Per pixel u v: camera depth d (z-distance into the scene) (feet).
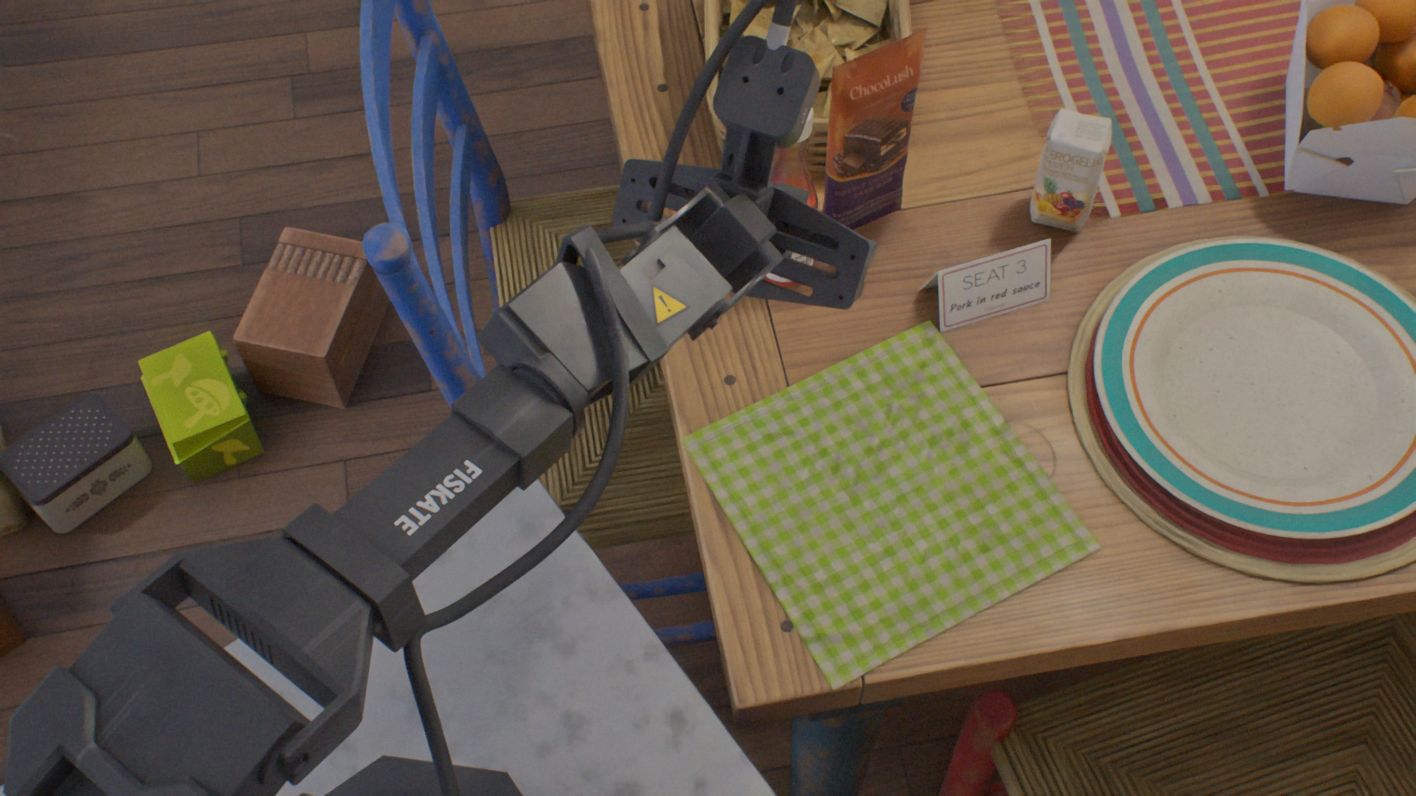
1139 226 4.204
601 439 4.993
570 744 3.526
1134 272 4.106
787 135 2.723
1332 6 4.243
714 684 6.142
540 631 3.665
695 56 4.530
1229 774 4.433
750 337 4.032
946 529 3.740
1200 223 4.207
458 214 4.827
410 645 2.229
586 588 3.719
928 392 3.937
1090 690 4.604
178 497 6.584
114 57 7.832
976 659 3.578
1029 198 4.256
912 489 3.796
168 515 6.542
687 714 3.559
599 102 7.688
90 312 7.062
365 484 6.607
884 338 4.028
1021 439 3.872
